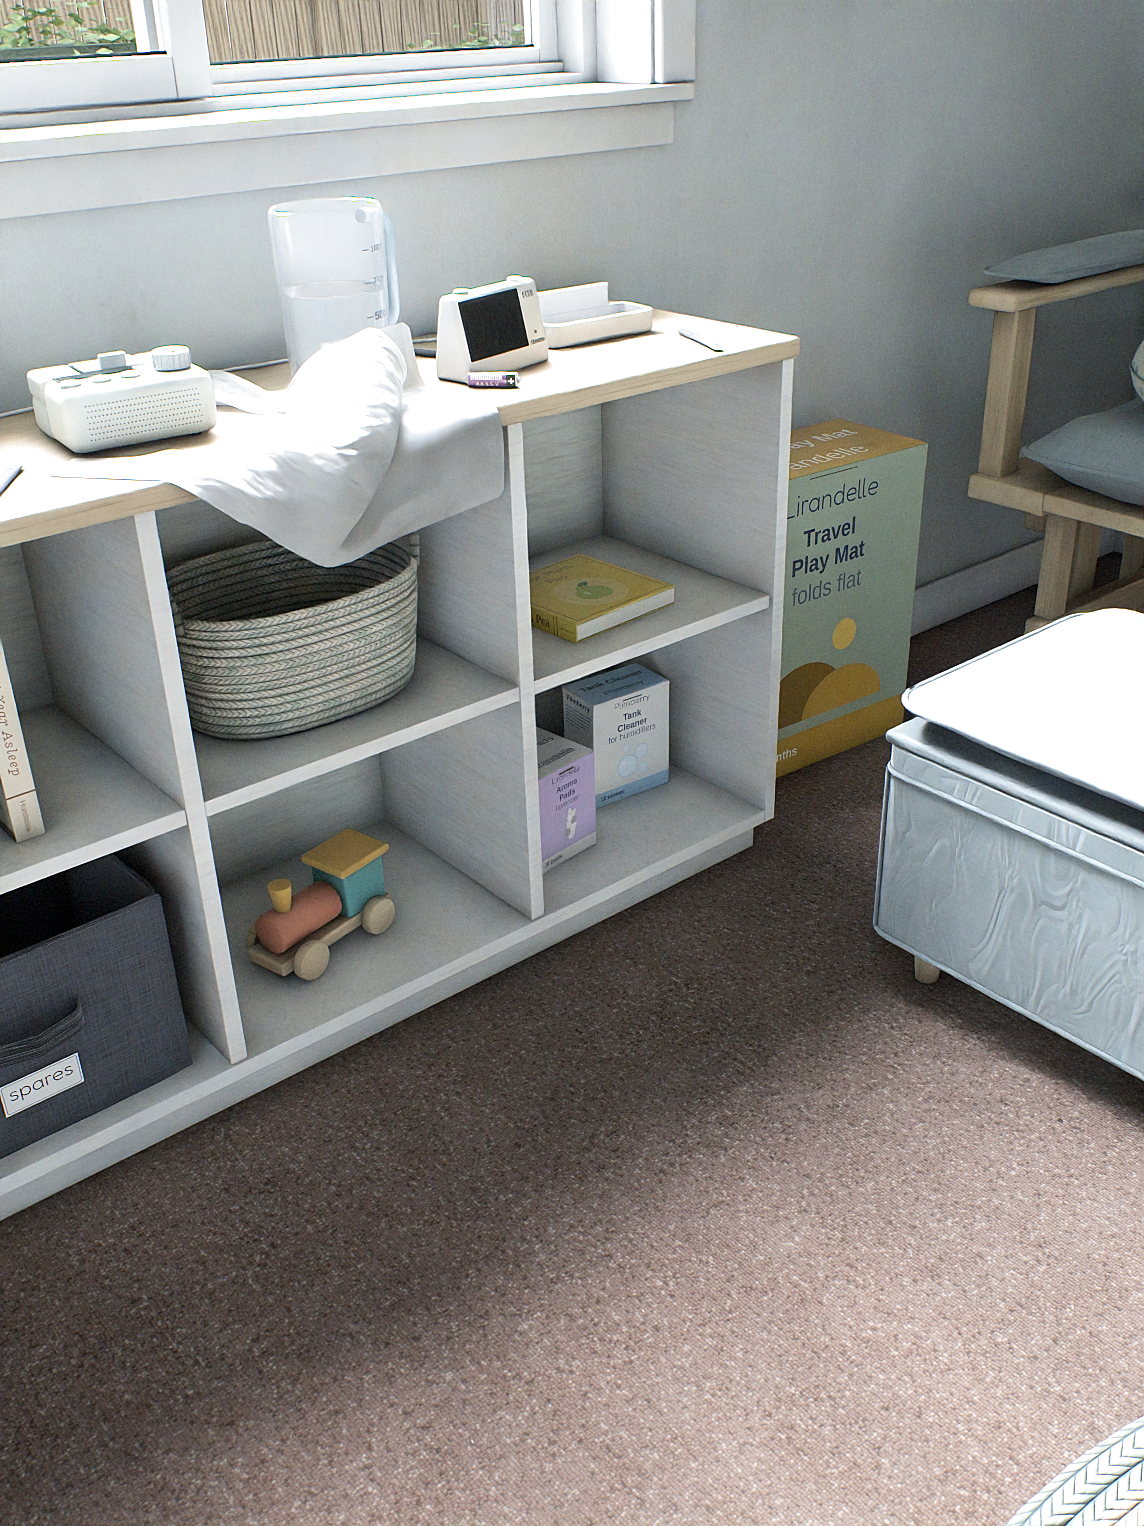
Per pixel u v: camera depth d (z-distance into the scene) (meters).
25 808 1.245
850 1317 1.225
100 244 1.396
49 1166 1.330
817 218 2.008
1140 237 2.109
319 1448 1.127
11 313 1.365
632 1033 1.568
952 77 2.083
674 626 1.638
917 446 1.973
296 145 1.475
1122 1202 1.331
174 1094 1.397
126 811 1.297
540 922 1.648
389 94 1.641
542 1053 1.542
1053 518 2.096
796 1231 1.312
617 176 1.763
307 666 1.387
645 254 1.834
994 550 2.583
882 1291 1.249
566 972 1.668
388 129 1.534
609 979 1.654
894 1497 1.077
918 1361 1.184
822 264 2.046
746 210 1.918
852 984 1.634
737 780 1.872
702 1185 1.366
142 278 1.433
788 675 1.993
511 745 1.557
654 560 1.828
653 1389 1.167
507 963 1.675
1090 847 1.344
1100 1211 1.322
